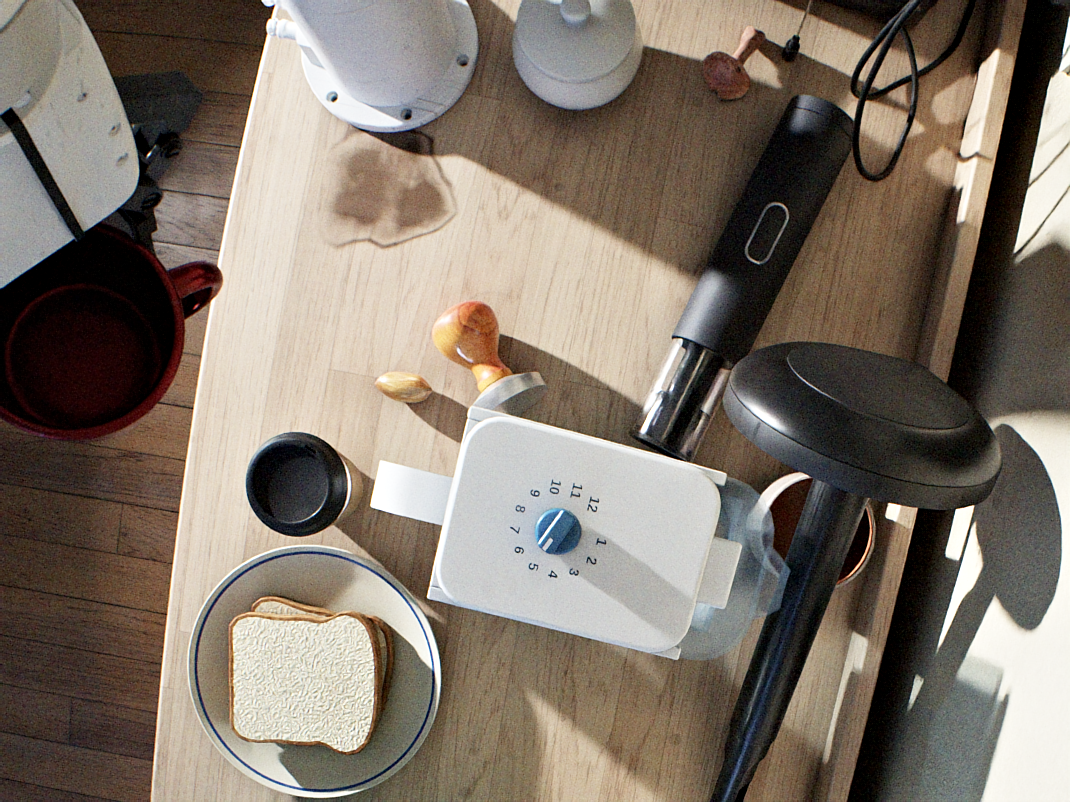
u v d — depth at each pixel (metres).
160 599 1.518
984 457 0.531
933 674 0.699
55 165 0.265
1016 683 0.562
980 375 0.704
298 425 0.687
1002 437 0.644
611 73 0.601
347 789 0.732
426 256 0.669
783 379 0.523
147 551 1.498
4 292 0.364
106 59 1.311
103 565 1.495
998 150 0.735
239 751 0.720
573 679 0.750
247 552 0.703
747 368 0.543
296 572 0.700
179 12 1.307
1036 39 0.680
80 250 0.367
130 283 0.401
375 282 0.669
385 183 0.653
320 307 0.669
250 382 0.676
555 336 0.691
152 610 1.520
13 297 0.380
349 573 0.702
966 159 0.666
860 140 0.679
